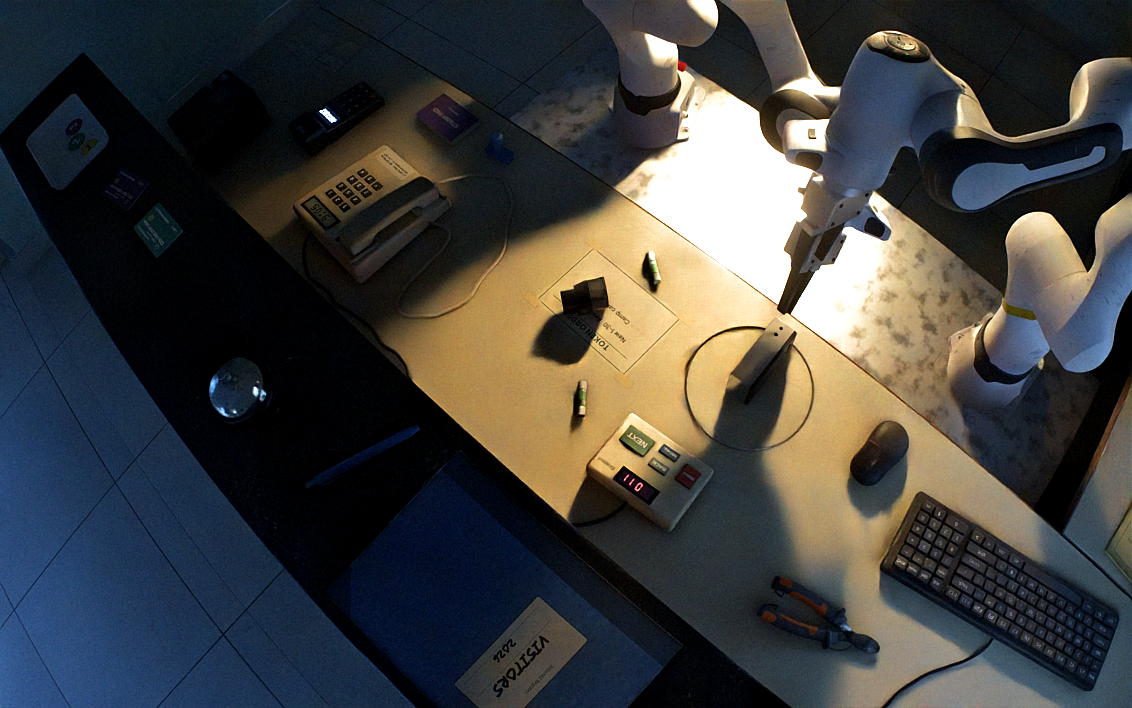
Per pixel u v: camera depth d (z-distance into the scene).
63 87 1.149
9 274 2.359
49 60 1.930
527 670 0.698
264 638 1.787
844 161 0.794
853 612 1.002
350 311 1.251
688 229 1.440
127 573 1.876
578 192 1.311
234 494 0.810
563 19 2.535
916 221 2.105
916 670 0.956
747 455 1.108
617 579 0.744
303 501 0.801
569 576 0.732
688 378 1.162
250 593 1.837
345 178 1.318
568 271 1.251
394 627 0.723
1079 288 0.898
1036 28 2.401
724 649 1.001
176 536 1.911
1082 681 0.889
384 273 1.281
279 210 1.359
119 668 1.765
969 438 1.232
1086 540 0.993
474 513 0.764
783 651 0.991
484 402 1.175
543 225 1.290
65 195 1.029
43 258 2.363
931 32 2.419
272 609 1.817
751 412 1.133
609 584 0.725
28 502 1.983
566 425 1.150
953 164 0.681
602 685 0.687
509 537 0.752
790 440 1.110
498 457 1.139
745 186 1.470
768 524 1.065
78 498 1.977
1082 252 2.021
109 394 2.106
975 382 1.207
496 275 1.260
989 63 2.348
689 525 1.075
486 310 1.236
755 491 1.086
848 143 0.779
